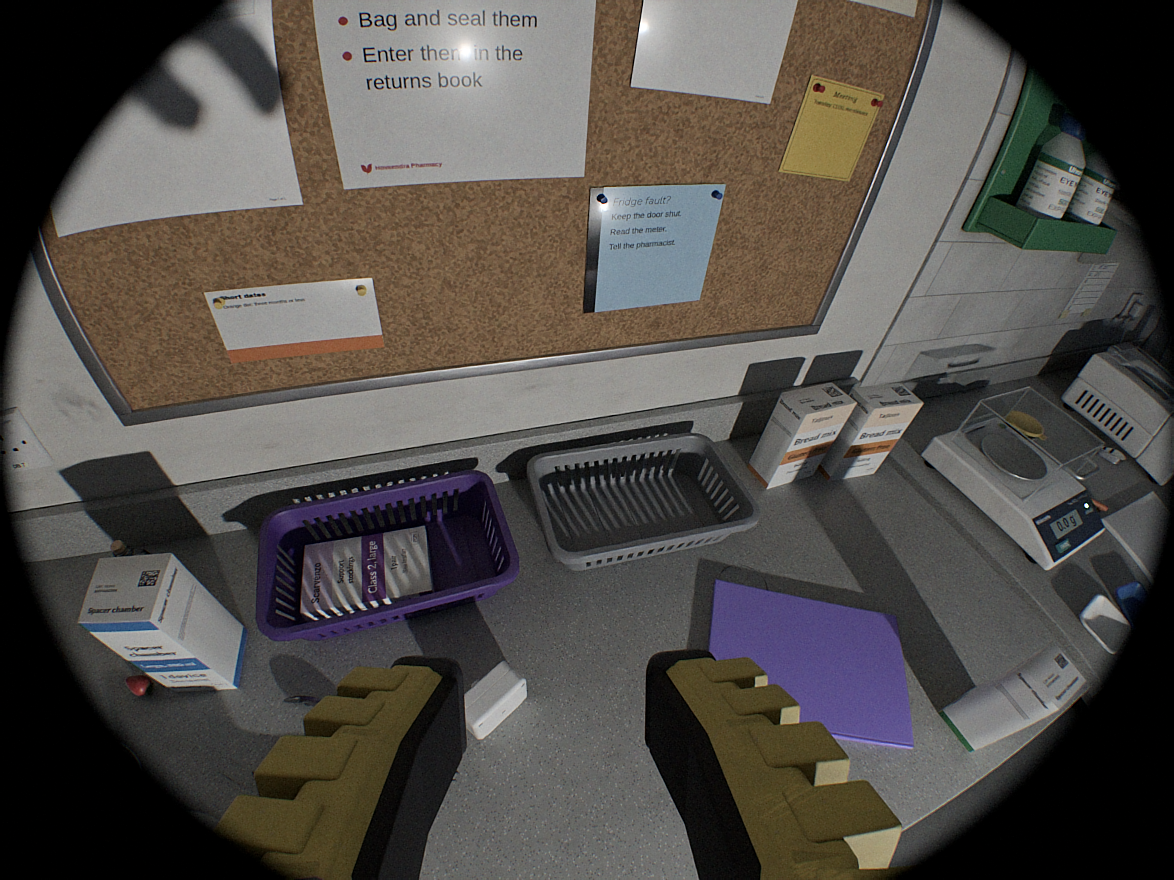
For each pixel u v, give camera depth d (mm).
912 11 422
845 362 824
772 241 585
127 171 328
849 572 648
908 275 721
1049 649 416
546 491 699
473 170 425
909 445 861
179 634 393
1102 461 869
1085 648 559
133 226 359
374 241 442
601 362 650
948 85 509
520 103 398
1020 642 571
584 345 607
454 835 397
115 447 500
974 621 596
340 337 496
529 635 555
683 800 73
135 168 330
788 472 744
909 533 706
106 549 568
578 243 510
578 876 379
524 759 455
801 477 774
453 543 638
